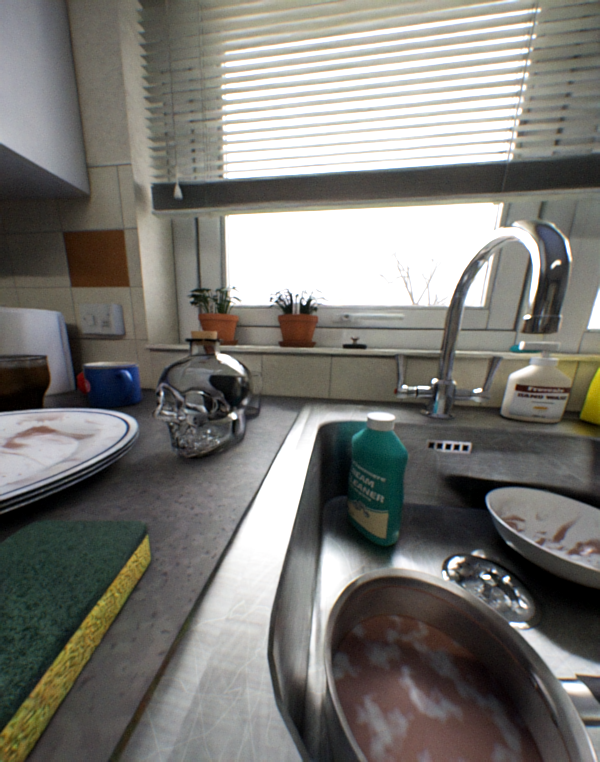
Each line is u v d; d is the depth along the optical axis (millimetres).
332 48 472
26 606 98
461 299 394
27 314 501
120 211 553
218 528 175
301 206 518
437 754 163
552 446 380
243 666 100
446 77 451
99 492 212
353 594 221
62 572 113
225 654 104
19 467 224
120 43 484
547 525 357
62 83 484
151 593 130
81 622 97
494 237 297
